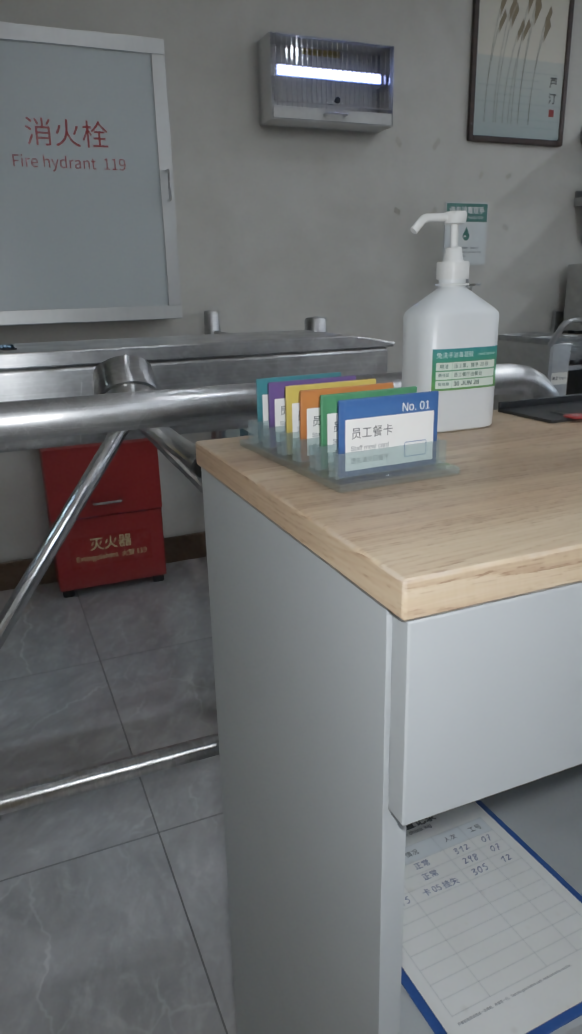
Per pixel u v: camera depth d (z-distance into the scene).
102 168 2.287
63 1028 1.101
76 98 2.205
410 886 0.773
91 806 1.575
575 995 0.651
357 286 2.973
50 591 2.715
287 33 2.479
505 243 3.196
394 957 0.490
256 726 0.682
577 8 3.017
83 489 1.320
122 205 2.340
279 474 0.587
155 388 1.374
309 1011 0.654
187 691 2.016
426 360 0.712
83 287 2.363
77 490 1.320
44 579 2.783
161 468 2.857
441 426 0.731
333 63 2.682
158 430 1.115
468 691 0.419
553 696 0.449
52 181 2.242
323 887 0.570
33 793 0.862
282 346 1.498
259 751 0.685
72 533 2.587
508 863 0.801
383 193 2.905
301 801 0.590
